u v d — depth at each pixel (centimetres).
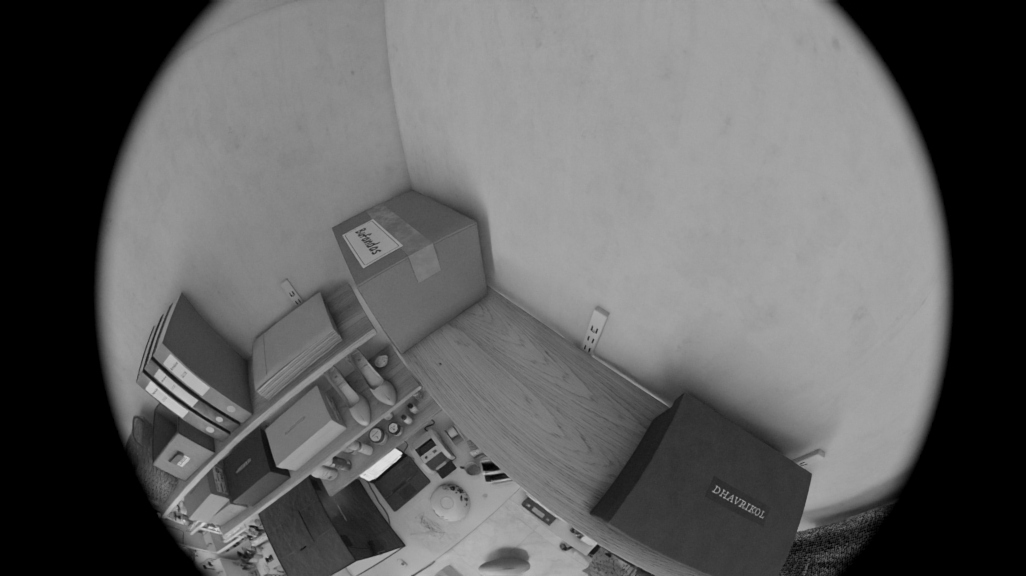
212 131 14.5
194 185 16.1
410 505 95.4
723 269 21.4
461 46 25.4
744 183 15.4
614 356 43.2
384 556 68.0
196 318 22.6
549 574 105.3
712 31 8.5
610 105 20.2
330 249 54.0
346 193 50.5
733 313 22.6
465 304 53.2
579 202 30.8
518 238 44.2
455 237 41.8
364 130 45.0
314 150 38.1
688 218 21.7
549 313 50.7
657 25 11.3
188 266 20.3
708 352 27.7
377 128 47.2
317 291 55.5
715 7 6.4
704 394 31.3
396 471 108.2
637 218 26.3
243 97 16.7
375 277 33.7
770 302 18.3
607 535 22.8
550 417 37.5
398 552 72.5
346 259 36.6
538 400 39.7
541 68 21.8
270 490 35.0
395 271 36.0
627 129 20.8
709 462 20.4
